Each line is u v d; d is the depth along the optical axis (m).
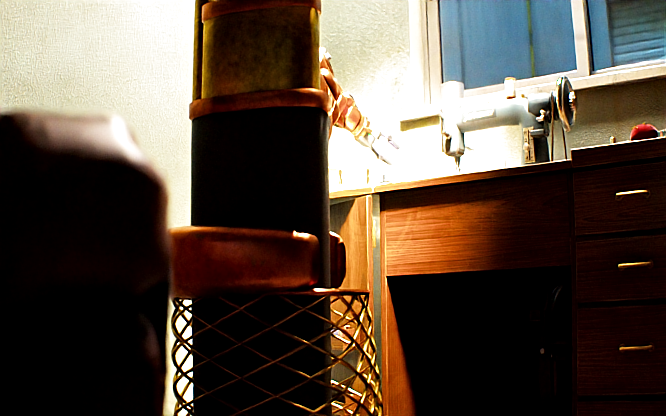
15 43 1.986
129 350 0.478
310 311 1.326
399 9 2.572
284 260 1.316
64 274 0.451
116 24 2.305
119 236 0.465
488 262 1.778
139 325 0.497
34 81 2.038
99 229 0.457
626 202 1.551
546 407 1.744
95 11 2.236
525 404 2.112
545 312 1.791
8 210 0.418
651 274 1.501
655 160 1.541
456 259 1.834
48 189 0.435
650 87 1.999
